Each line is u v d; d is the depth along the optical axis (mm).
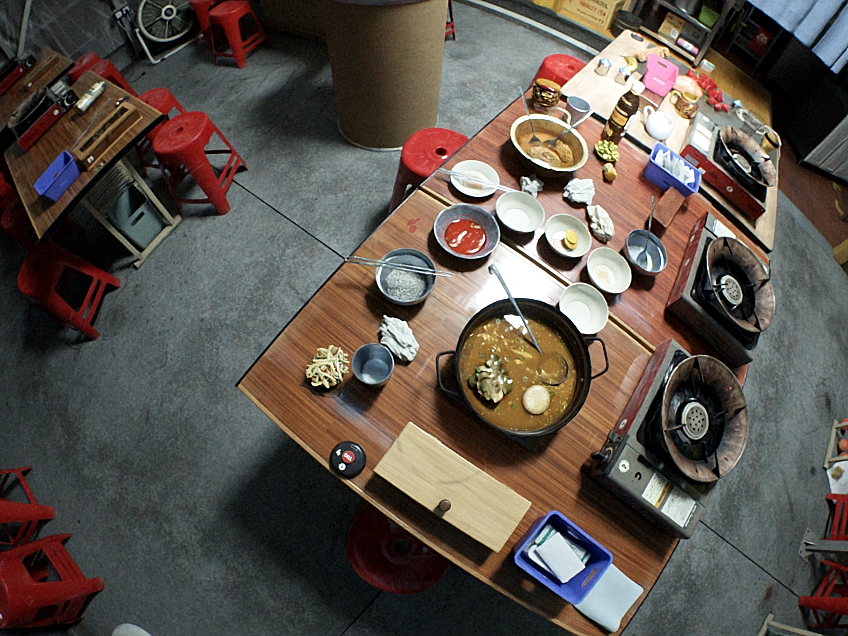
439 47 1476
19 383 1457
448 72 2229
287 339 839
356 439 777
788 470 1442
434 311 871
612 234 941
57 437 1390
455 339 852
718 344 826
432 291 886
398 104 1660
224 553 1304
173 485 1380
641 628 1219
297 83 2168
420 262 871
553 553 657
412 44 1353
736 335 785
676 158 993
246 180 1883
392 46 1339
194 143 1421
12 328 1559
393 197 1562
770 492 1407
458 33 2430
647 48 1334
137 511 1324
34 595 788
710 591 1256
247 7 1917
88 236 1768
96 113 1133
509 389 765
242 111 2078
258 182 1878
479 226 937
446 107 2098
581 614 657
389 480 693
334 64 1521
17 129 1012
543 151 980
